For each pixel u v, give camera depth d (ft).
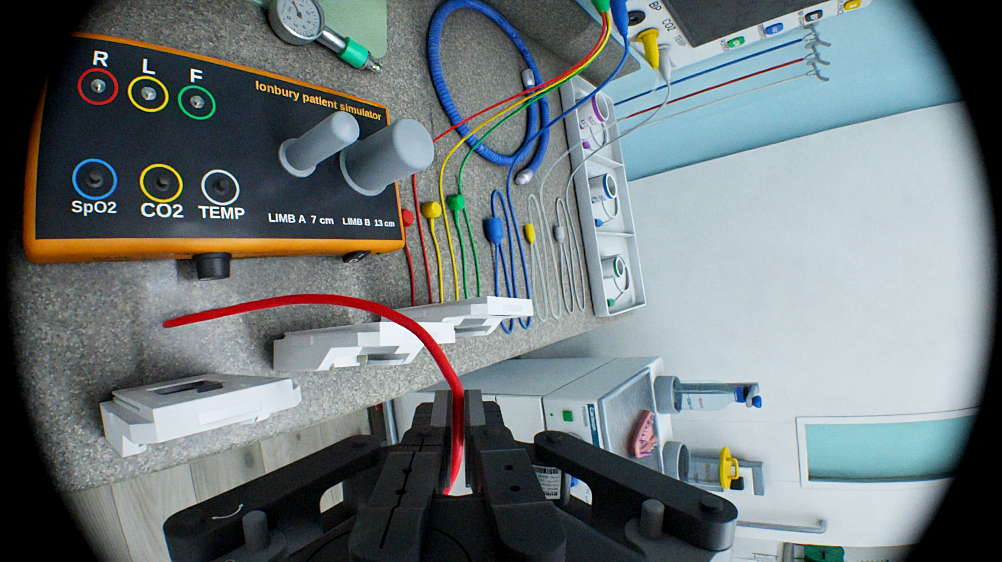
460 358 1.605
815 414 3.626
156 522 2.902
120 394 0.713
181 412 0.554
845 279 3.452
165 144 0.801
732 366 4.062
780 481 3.810
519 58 2.274
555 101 2.535
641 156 4.688
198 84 0.863
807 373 3.663
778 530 3.814
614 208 2.990
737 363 4.033
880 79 3.293
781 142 3.698
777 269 3.786
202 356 0.939
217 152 0.885
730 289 4.046
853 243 3.400
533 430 3.243
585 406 2.965
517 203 2.058
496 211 1.915
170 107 0.814
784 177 3.705
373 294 1.342
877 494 3.292
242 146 0.931
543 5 2.118
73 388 0.725
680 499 0.313
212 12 1.035
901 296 3.191
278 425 1.054
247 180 0.933
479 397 0.534
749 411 3.977
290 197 1.011
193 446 0.891
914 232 3.107
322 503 4.026
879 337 3.303
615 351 4.794
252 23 1.125
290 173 1.014
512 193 2.036
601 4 1.249
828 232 3.516
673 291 4.377
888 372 3.263
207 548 0.256
